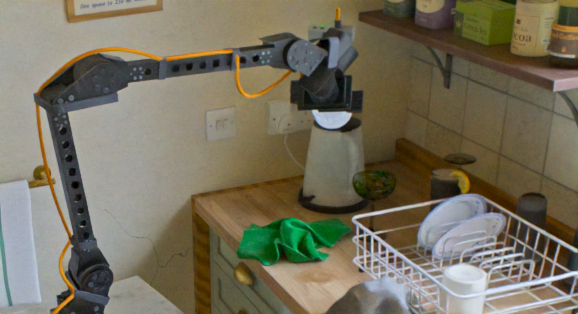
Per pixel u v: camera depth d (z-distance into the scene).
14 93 2.236
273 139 2.484
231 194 2.468
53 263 2.468
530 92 2.059
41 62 2.220
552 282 1.920
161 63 1.622
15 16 2.156
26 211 2.282
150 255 2.538
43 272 2.472
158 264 2.558
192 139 2.418
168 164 2.431
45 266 2.465
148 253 2.534
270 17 2.328
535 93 2.044
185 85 2.347
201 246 2.536
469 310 1.737
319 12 2.358
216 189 2.504
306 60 1.708
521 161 2.132
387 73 2.489
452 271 1.756
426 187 2.411
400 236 2.166
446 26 2.103
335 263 2.069
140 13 2.233
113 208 2.444
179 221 2.516
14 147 2.296
